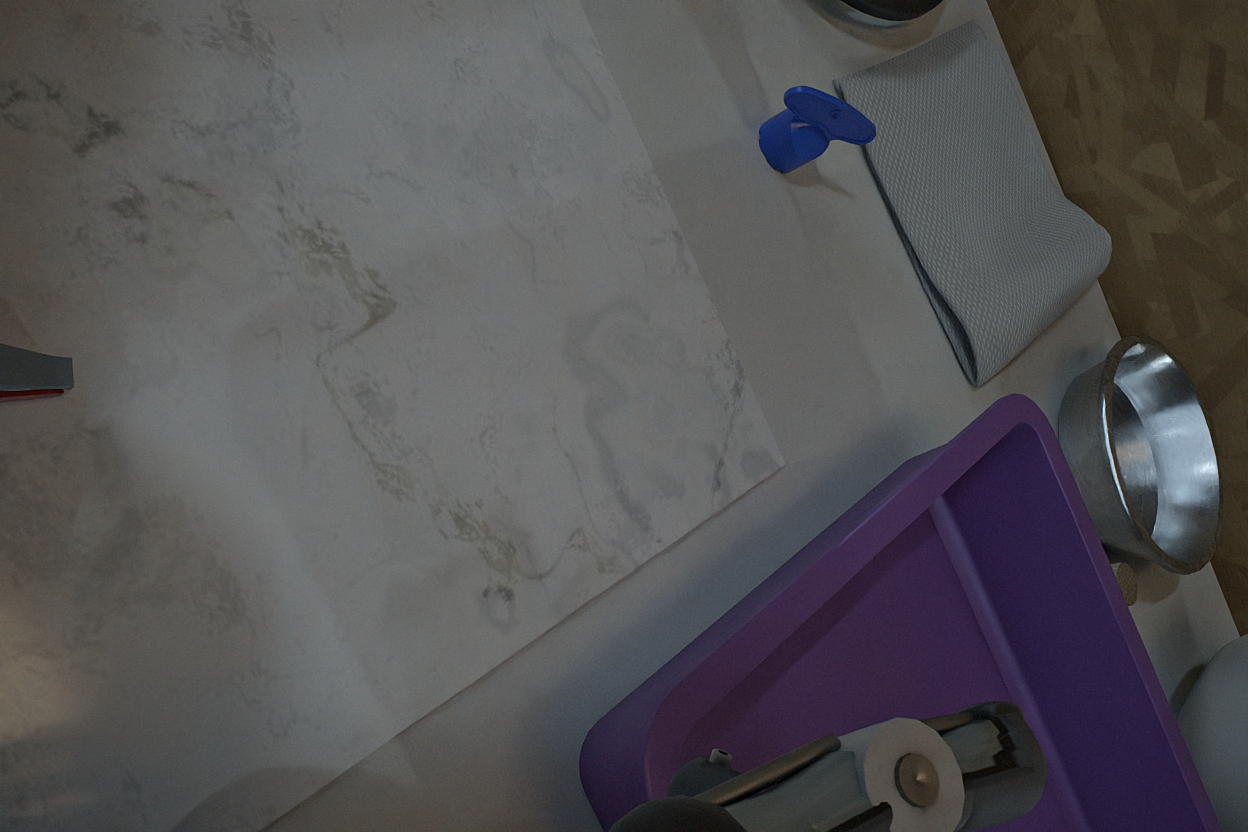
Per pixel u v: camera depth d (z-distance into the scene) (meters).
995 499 0.412
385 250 0.289
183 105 0.260
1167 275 0.562
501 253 0.314
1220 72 0.509
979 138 0.507
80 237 0.239
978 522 0.420
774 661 0.350
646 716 0.252
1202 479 0.547
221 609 0.242
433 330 0.294
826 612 0.372
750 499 0.363
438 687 0.273
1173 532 0.539
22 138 0.235
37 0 0.243
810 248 0.413
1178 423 0.554
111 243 0.243
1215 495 0.540
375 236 0.288
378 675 0.263
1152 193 0.551
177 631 0.235
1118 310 0.587
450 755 0.272
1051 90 0.565
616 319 0.339
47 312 0.231
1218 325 0.555
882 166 0.450
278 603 0.251
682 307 0.359
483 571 0.288
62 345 0.232
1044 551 0.408
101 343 0.237
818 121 0.394
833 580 0.299
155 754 0.227
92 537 0.228
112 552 0.230
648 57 0.375
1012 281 0.477
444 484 0.286
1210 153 0.526
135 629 0.230
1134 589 0.478
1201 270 0.550
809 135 0.396
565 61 0.347
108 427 0.234
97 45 0.250
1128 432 0.550
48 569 0.221
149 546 0.235
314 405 0.267
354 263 0.282
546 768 0.290
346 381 0.274
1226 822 0.454
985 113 0.516
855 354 0.418
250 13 0.277
